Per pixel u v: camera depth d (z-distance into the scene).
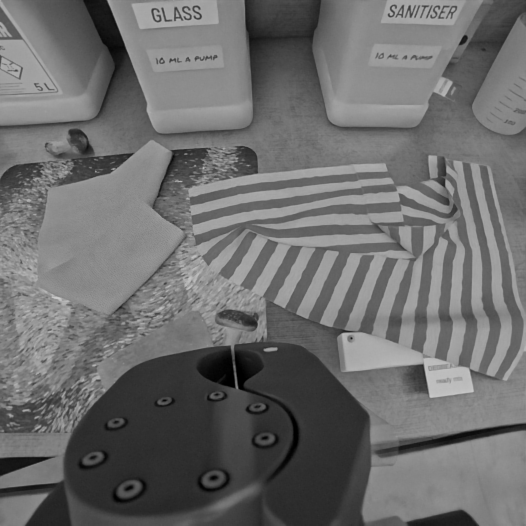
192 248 0.334
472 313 0.301
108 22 0.437
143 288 0.317
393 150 0.390
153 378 0.088
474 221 0.350
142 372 0.094
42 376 0.282
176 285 0.318
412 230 0.306
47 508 0.053
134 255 0.316
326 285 0.320
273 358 0.099
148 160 0.358
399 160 0.384
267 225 0.333
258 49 0.467
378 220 0.345
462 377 0.265
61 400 0.275
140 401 0.073
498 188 0.371
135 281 0.307
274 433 0.055
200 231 0.340
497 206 0.359
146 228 0.331
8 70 0.333
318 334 0.303
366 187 0.357
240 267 0.325
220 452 0.051
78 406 0.273
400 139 0.397
